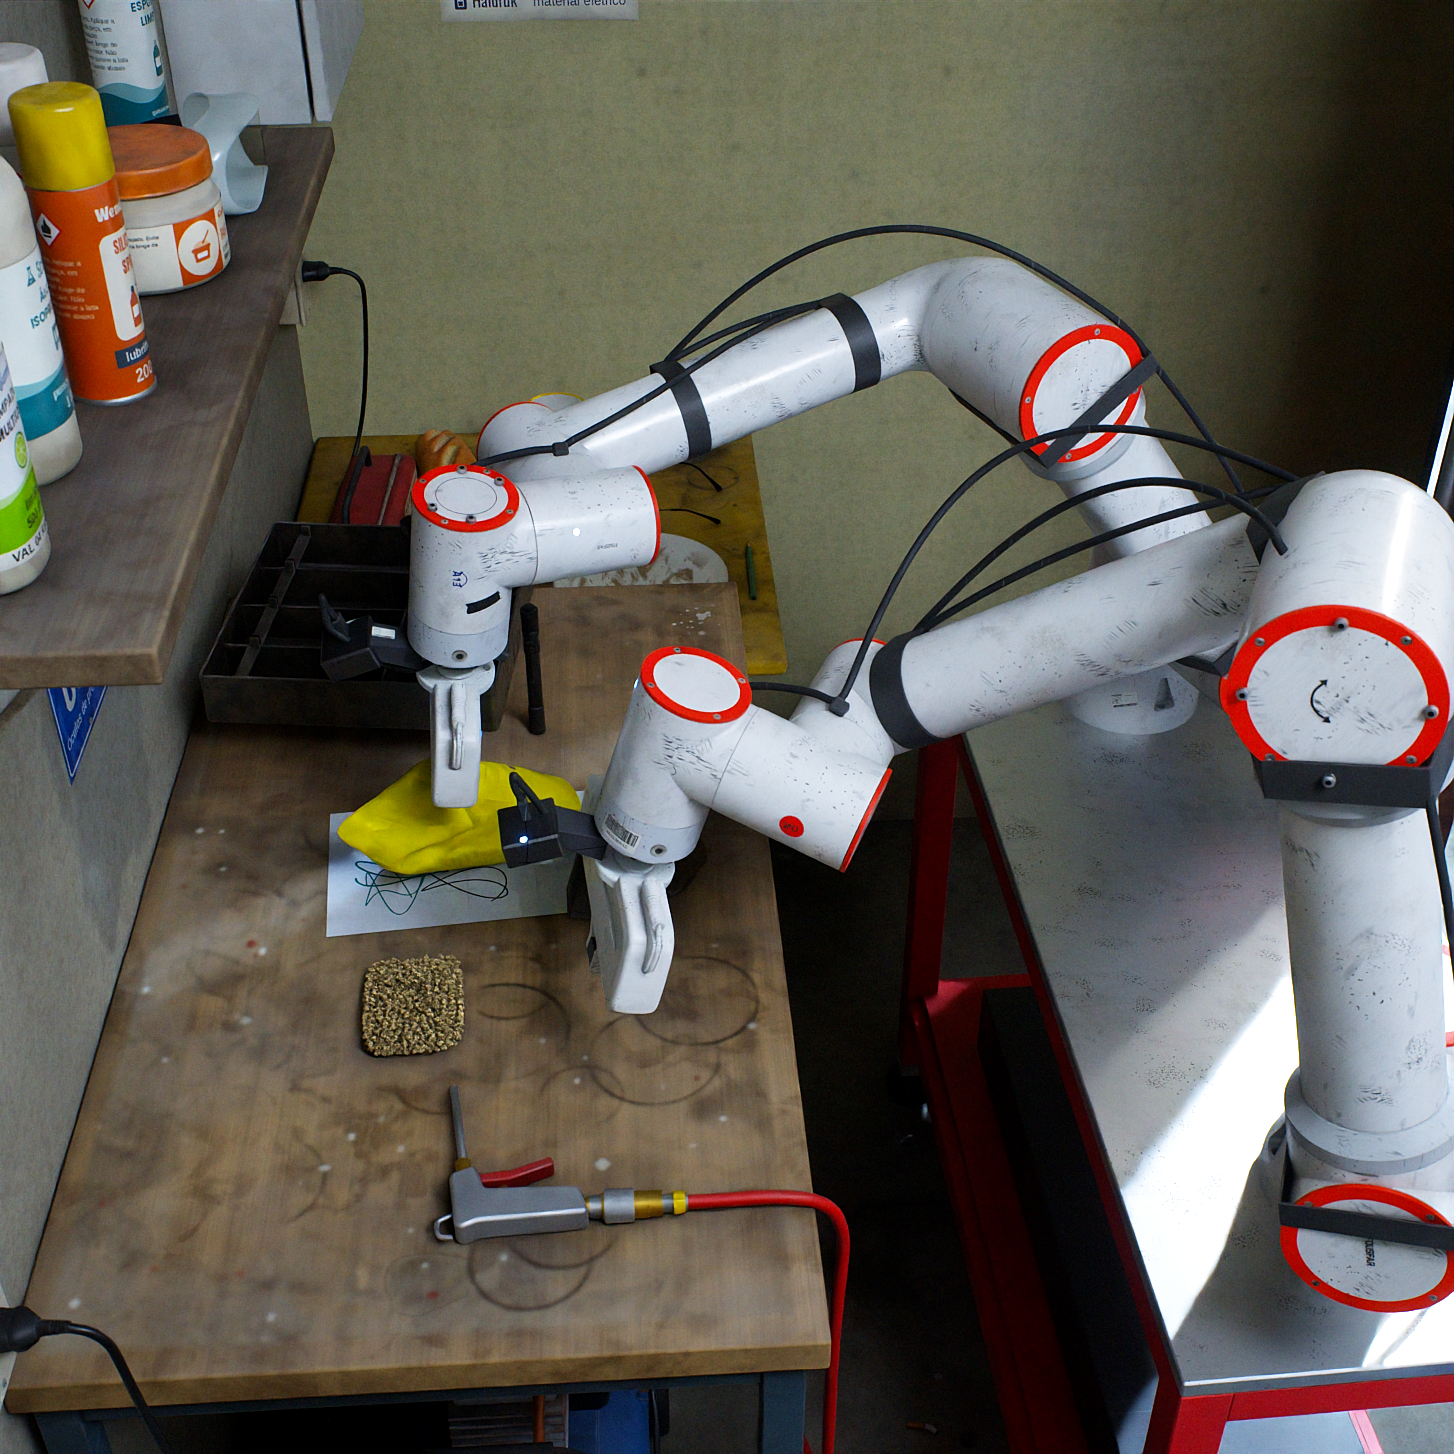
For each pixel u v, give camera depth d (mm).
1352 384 2660
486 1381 1248
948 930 2852
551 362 2559
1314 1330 1360
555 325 2528
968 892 2924
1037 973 1704
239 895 1613
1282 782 1051
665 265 2489
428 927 1581
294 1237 1317
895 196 2454
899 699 1318
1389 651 985
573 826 1355
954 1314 2287
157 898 1610
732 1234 1321
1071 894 1750
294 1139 1390
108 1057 1457
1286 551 1065
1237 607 1184
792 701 2918
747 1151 1383
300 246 1385
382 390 2566
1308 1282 1265
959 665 1291
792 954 2808
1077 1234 1984
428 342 2530
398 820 1550
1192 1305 1377
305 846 1667
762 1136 1394
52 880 1379
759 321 1598
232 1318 1262
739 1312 1267
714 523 2383
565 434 1509
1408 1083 1169
